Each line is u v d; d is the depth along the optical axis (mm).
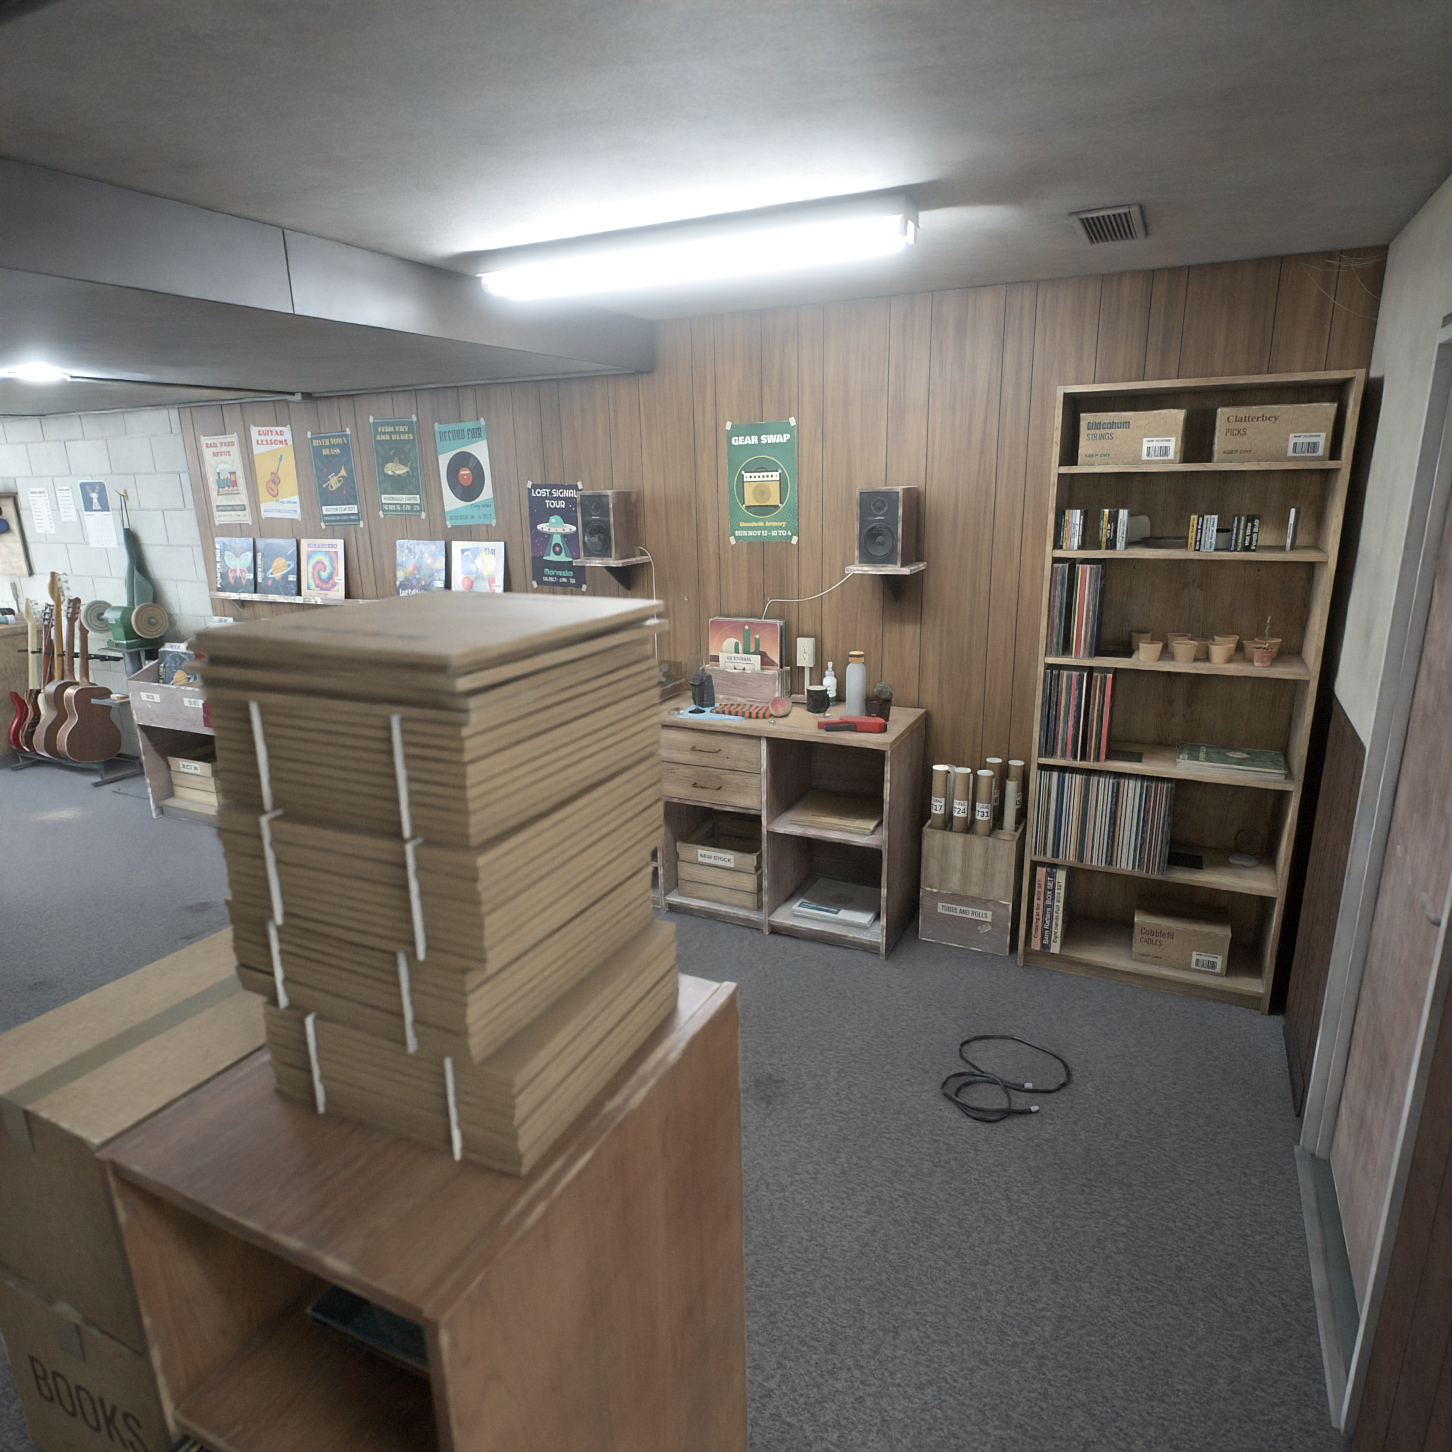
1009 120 1655
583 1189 907
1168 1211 2278
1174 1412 1796
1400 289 2456
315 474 4781
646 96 1514
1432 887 1795
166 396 4557
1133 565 3199
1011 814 3445
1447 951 1472
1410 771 2050
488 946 814
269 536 5045
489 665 800
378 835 843
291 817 893
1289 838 2905
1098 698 3061
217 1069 1071
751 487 3751
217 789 4992
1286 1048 2888
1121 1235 2210
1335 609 2937
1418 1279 1444
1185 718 3248
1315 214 2344
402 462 4510
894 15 1261
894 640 3650
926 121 1651
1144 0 1235
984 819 3402
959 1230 2235
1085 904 3568
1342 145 1829
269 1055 1078
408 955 866
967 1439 1755
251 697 876
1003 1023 3058
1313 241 2637
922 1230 2238
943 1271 2122
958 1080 2780
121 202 1919
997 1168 2429
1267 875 3081
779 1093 2739
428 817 818
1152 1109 2637
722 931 3711
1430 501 2003
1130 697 3310
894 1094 2725
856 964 3442
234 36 1278
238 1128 957
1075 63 1425
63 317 2351
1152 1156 2459
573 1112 955
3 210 1736
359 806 856
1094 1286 2075
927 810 3767
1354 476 2855
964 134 1720
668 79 1450
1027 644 3430
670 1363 1131
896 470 3481
